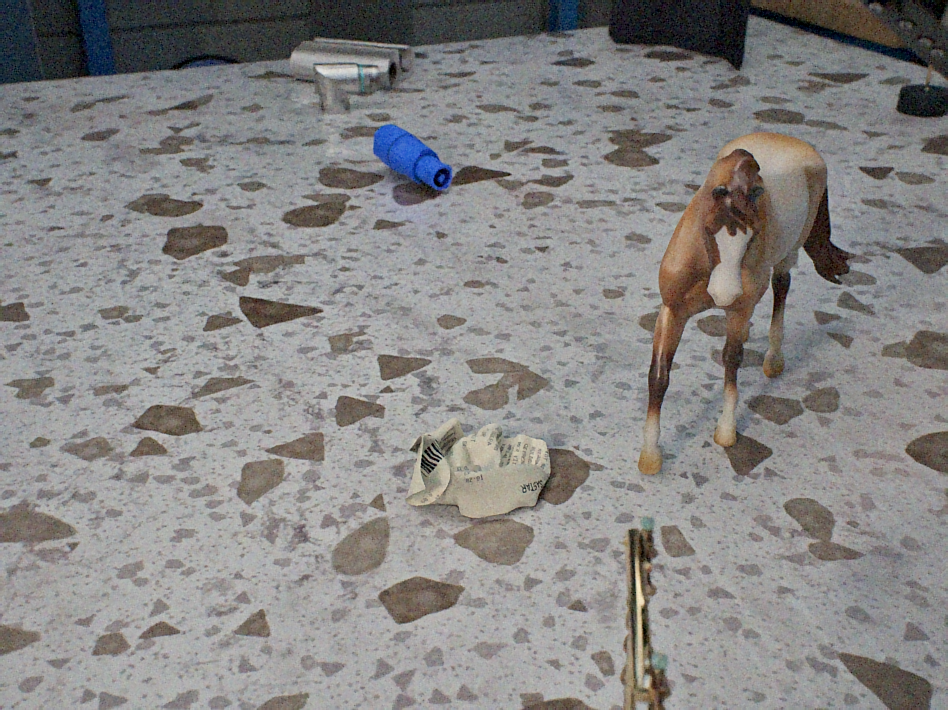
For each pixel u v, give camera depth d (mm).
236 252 733
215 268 710
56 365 598
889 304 667
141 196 822
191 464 516
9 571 451
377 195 827
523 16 2056
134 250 735
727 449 529
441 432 513
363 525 476
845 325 642
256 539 468
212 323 642
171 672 401
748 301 484
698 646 413
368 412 557
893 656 410
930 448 531
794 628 422
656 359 494
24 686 396
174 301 668
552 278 699
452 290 683
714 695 392
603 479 506
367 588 441
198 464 516
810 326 641
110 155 903
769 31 1297
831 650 412
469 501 474
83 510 486
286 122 986
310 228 770
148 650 411
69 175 860
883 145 930
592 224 778
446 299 672
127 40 1795
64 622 424
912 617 429
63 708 387
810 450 528
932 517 484
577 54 1206
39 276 698
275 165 885
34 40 1260
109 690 394
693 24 1204
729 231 418
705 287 480
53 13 1737
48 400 567
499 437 516
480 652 410
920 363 603
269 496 494
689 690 394
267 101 1043
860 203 813
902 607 433
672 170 877
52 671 403
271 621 424
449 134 958
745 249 423
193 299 670
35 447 529
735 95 1064
